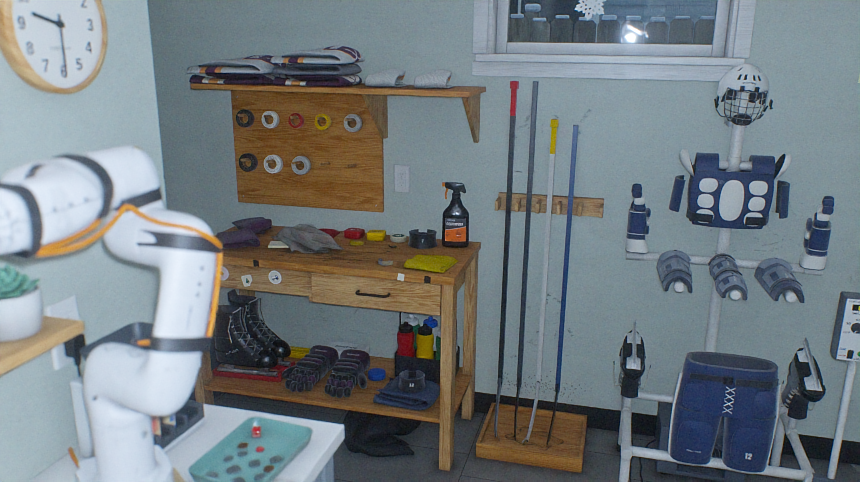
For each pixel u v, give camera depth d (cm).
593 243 289.7
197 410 135.8
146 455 104.7
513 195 289.1
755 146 264.7
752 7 251.7
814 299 273.9
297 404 328.4
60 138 120.4
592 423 310.7
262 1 297.6
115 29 131.2
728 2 263.6
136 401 95.0
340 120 300.6
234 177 323.0
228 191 325.7
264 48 302.9
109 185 92.2
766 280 242.7
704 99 264.8
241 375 304.4
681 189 258.0
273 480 120.6
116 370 97.0
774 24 252.4
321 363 302.8
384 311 322.0
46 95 116.8
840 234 265.4
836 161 259.2
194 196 330.9
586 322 299.4
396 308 265.5
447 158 295.6
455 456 288.8
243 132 313.4
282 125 307.9
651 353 295.9
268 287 279.1
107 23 129.1
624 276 290.1
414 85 266.2
